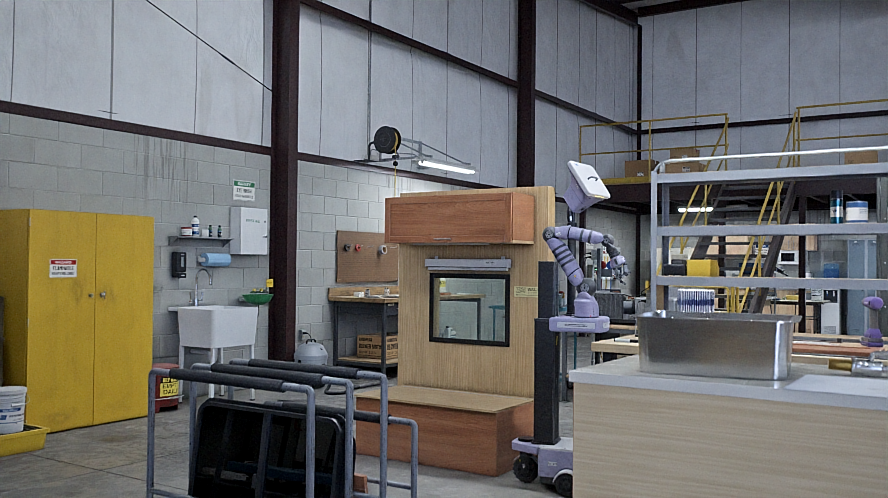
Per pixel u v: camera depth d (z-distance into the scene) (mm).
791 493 1962
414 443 3233
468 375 5814
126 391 6713
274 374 3082
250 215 8299
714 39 17326
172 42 7872
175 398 7165
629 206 17319
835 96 16067
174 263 7639
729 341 2155
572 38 15577
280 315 8721
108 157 7124
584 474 2244
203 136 7987
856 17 15896
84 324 6399
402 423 3263
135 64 7533
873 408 1873
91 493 4594
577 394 2259
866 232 4476
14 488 4679
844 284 4529
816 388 1981
